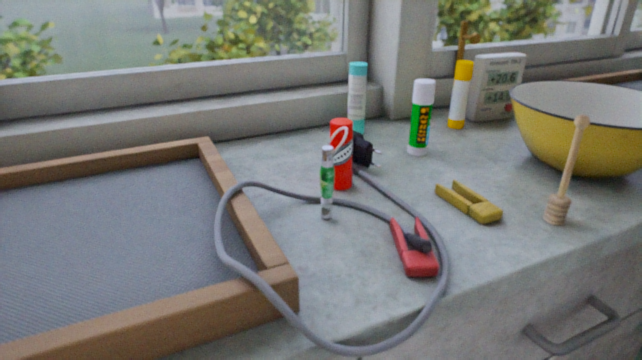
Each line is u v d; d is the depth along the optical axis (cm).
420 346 35.6
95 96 56.4
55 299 29.7
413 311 31.2
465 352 39.4
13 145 49.8
